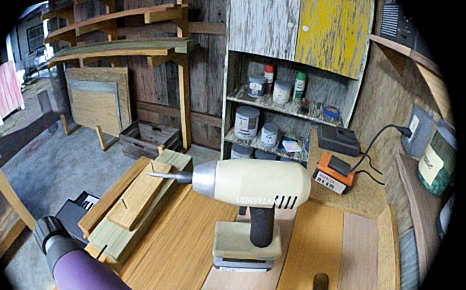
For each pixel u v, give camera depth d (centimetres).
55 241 15.1
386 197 52.6
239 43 110.7
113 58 175.9
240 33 106.7
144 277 36.7
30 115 288.9
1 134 241.6
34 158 194.7
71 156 199.9
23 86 470.2
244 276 38.0
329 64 96.6
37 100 344.9
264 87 133.8
